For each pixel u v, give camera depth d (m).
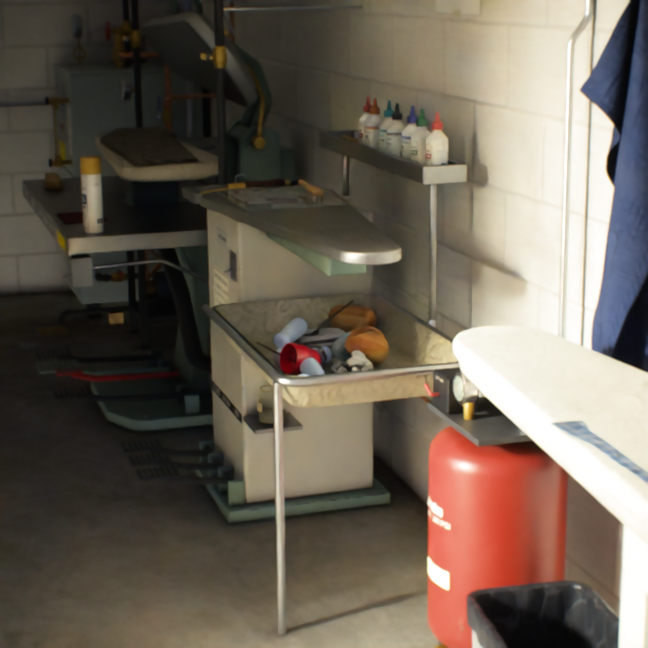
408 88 4.098
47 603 3.595
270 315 3.990
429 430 4.159
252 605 3.571
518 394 2.245
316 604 3.573
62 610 3.554
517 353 2.462
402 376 3.304
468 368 2.517
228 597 3.619
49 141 6.972
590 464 1.950
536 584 2.767
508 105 3.459
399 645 3.350
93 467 4.588
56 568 3.807
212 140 6.110
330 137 4.236
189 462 4.625
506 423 2.986
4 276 7.054
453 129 3.802
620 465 1.902
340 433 4.176
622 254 2.695
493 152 3.566
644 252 2.684
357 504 4.201
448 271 3.918
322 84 4.883
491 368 2.387
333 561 3.833
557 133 3.221
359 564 3.812
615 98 2.675
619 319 2.720
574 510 3.292
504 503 2.932
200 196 4.198
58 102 6.403
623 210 2.682
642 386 2.259
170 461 4.205
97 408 5.214
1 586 3.698
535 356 2.442
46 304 6.879
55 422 5.055
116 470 4.557
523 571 2.973
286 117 5.347
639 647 1.929
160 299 6.190
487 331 2.618
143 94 6.427
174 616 3.515
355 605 3.565
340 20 4.641
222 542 3.970
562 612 2.779
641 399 2.190
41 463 4.630
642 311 2.781
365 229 3.500
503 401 2.332
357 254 3.216
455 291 3.881
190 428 4.961
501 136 3.512
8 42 6.809
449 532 3.002
